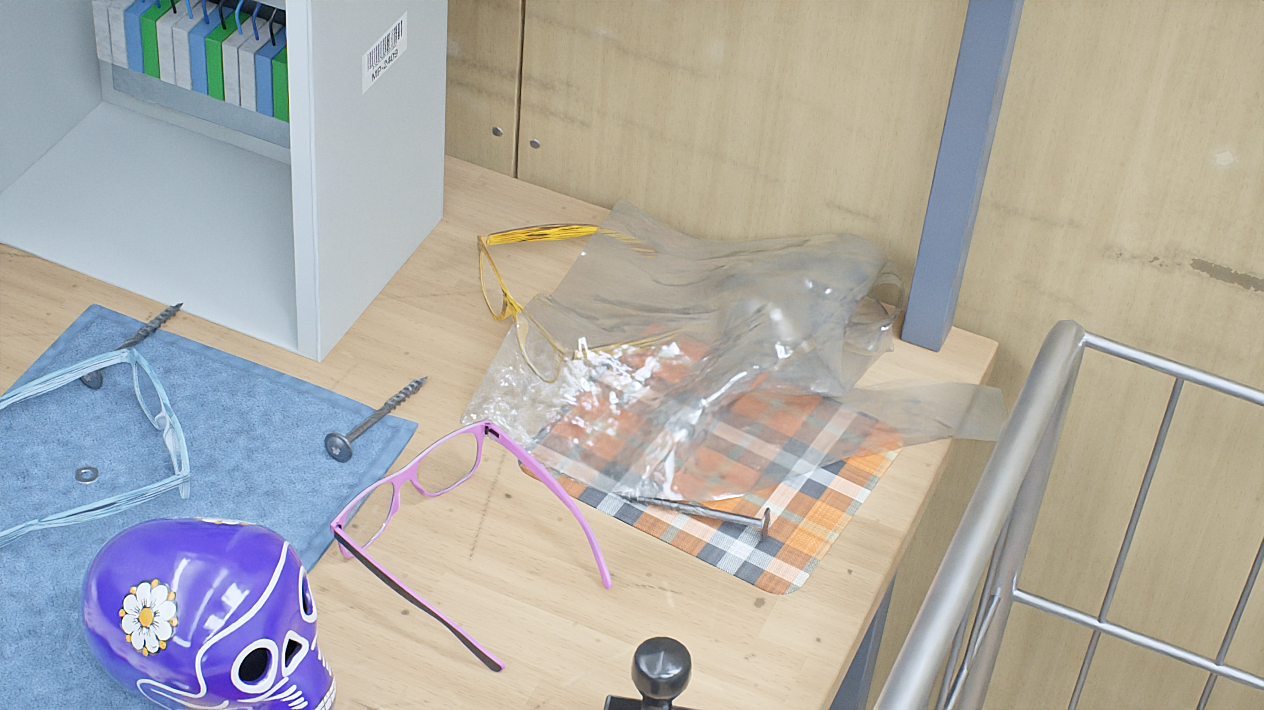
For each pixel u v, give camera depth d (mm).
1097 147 1450
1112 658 1728
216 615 1179
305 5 1297
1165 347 1525
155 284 1530
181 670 1180
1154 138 1427
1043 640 1748
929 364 1533
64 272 1537
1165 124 1417
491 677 1298
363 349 1501
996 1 1351
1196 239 1460
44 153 1631
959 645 1421
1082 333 1432
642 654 1217
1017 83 1446
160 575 1192
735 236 1627
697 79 1554
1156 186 1449
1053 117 1450
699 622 1342
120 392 1446
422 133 1522
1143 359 1443
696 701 1296
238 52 1507
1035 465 1528
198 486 1388
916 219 1548
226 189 1614
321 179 1391
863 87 1499
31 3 1548
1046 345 1409
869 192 1551
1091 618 1609
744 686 1307
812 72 1509
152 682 1195
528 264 1580
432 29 1478
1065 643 1740
